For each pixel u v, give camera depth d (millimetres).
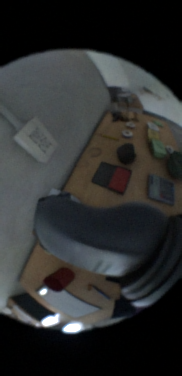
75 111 310
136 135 347
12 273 268
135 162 309
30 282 274
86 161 419
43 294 214
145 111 1279
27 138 176
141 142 321
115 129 424
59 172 377
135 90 774
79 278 226
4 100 94
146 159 287
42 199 114
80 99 293
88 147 451
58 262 287
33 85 116
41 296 207
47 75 109
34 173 279
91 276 215
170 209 175
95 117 458
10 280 249
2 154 172
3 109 105
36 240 382
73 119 323
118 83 293
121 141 376
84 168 409
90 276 216
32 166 264
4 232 230
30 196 294
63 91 206
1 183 195
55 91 185
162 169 235
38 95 156
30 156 245
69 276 213
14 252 276
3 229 225
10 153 190
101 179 349
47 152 241
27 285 267
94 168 386
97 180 355
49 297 197
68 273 226
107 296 132
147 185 257
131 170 292
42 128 195
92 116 428
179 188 166
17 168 224
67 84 192
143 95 757
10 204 235
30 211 311
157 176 229
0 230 215
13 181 226
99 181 350
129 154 264
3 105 98
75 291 196
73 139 375
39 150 217
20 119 166
